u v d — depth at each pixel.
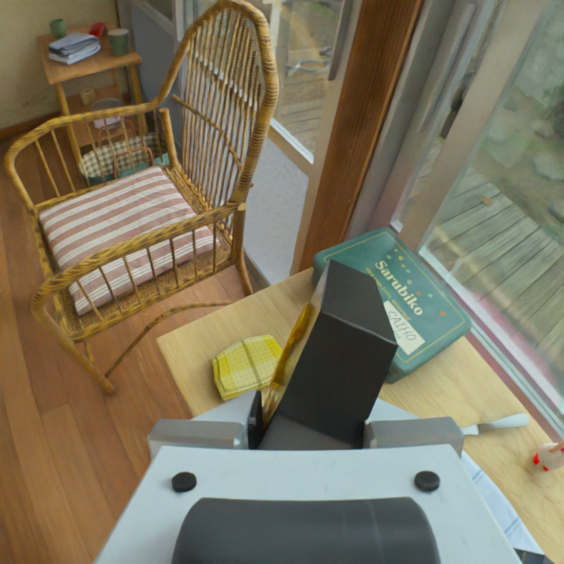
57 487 0.862
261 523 0.053
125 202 0.984
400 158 0.601
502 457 0.407
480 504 0.068
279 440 0.121
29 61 1.539
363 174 0.616
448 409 0.441
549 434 0.485
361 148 0.590
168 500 0.073
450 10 0.408
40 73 1.617
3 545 0.739
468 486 0.074
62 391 1.028
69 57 1.235
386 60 0.469
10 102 1.623
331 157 0.667
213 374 0.435
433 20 0.408
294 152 0.809
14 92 1.600
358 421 0.117
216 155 0.934
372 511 0.055
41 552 0.753
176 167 1.164
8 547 0.739
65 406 1.003
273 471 0.084
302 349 0.123
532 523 0.357
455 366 0.479
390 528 0.050
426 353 0.423
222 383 0.408
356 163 0.616
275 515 0.055
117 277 0.840
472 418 0.436
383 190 0.669
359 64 0.514
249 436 0.120
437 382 0.462
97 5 1.537
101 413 1.011
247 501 0.060
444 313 0.462
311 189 0.809
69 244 0.876
